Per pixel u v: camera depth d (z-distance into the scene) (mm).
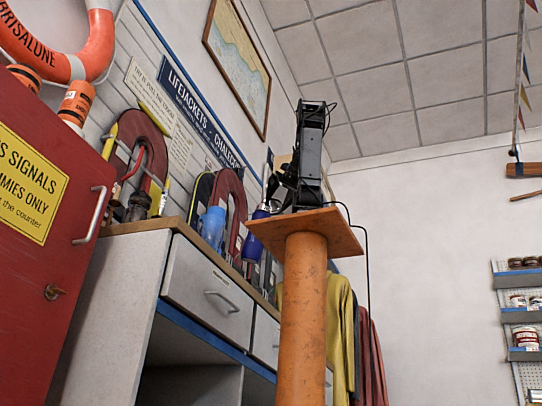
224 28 2883
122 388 930
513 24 3326
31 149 920
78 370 994
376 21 3390
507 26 3343
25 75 1036
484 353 3437
